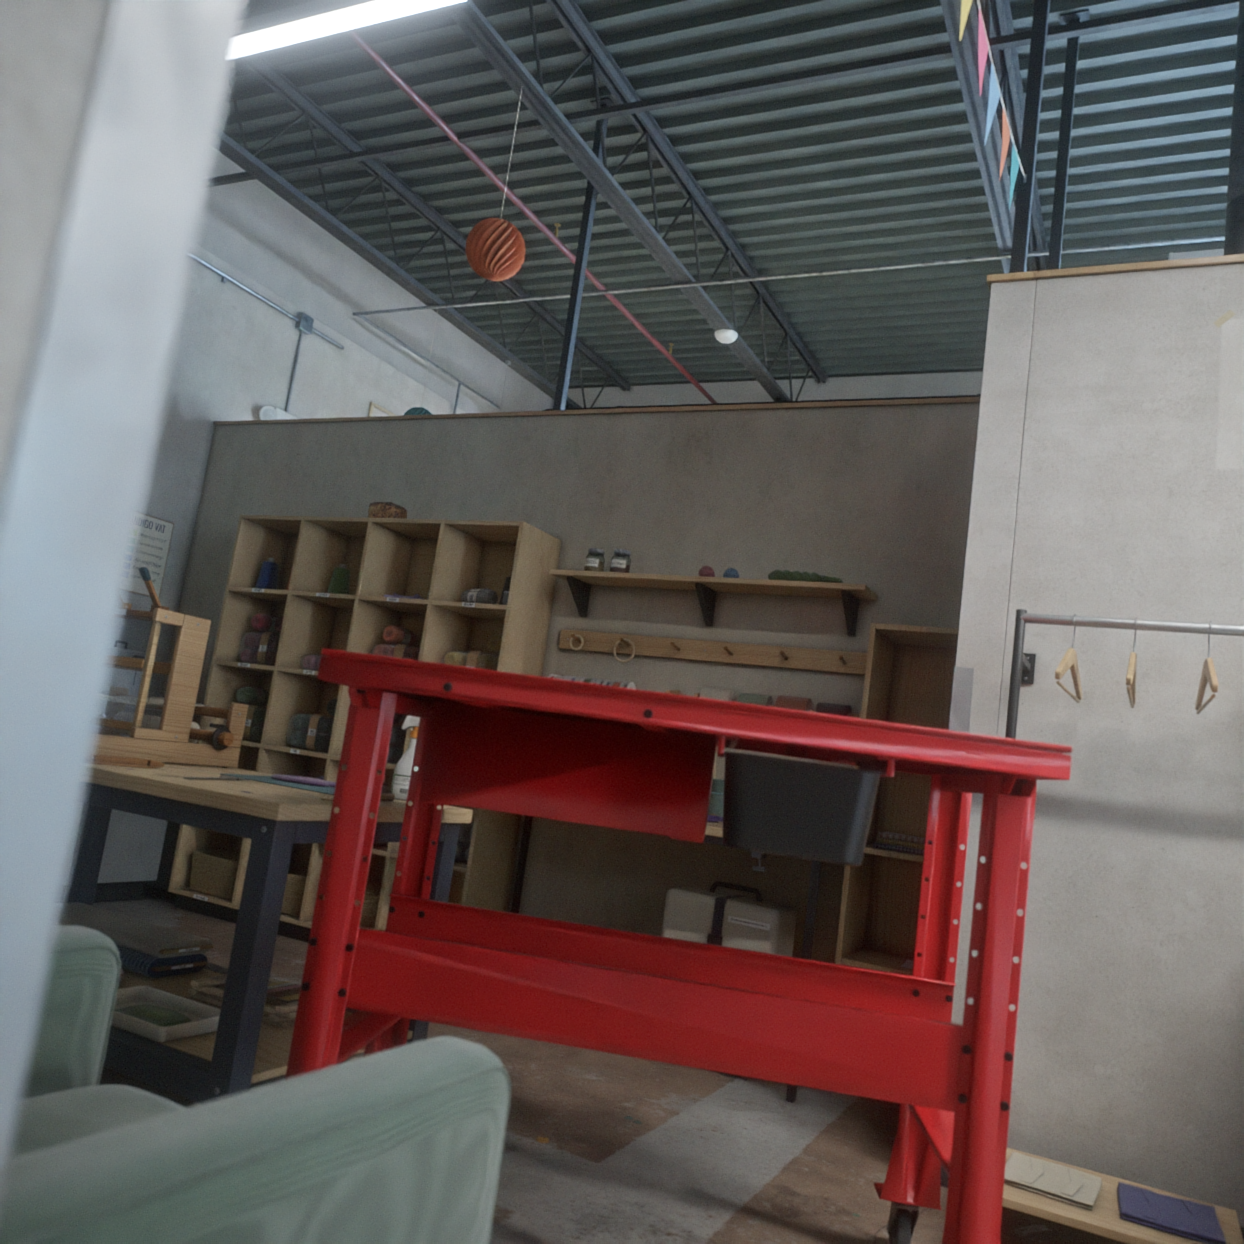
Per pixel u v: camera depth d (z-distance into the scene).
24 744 0.359
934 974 2.166
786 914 3.495
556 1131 2.614
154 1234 0.727
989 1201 1.658
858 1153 2.760
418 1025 2.616
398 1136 0.970
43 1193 0.688
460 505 4.819
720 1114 2.921
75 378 0.367
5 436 0.348
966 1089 1.699
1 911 0.355
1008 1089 1.692
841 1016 1.737
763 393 8.055
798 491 4.106
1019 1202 2.163
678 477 4.350
